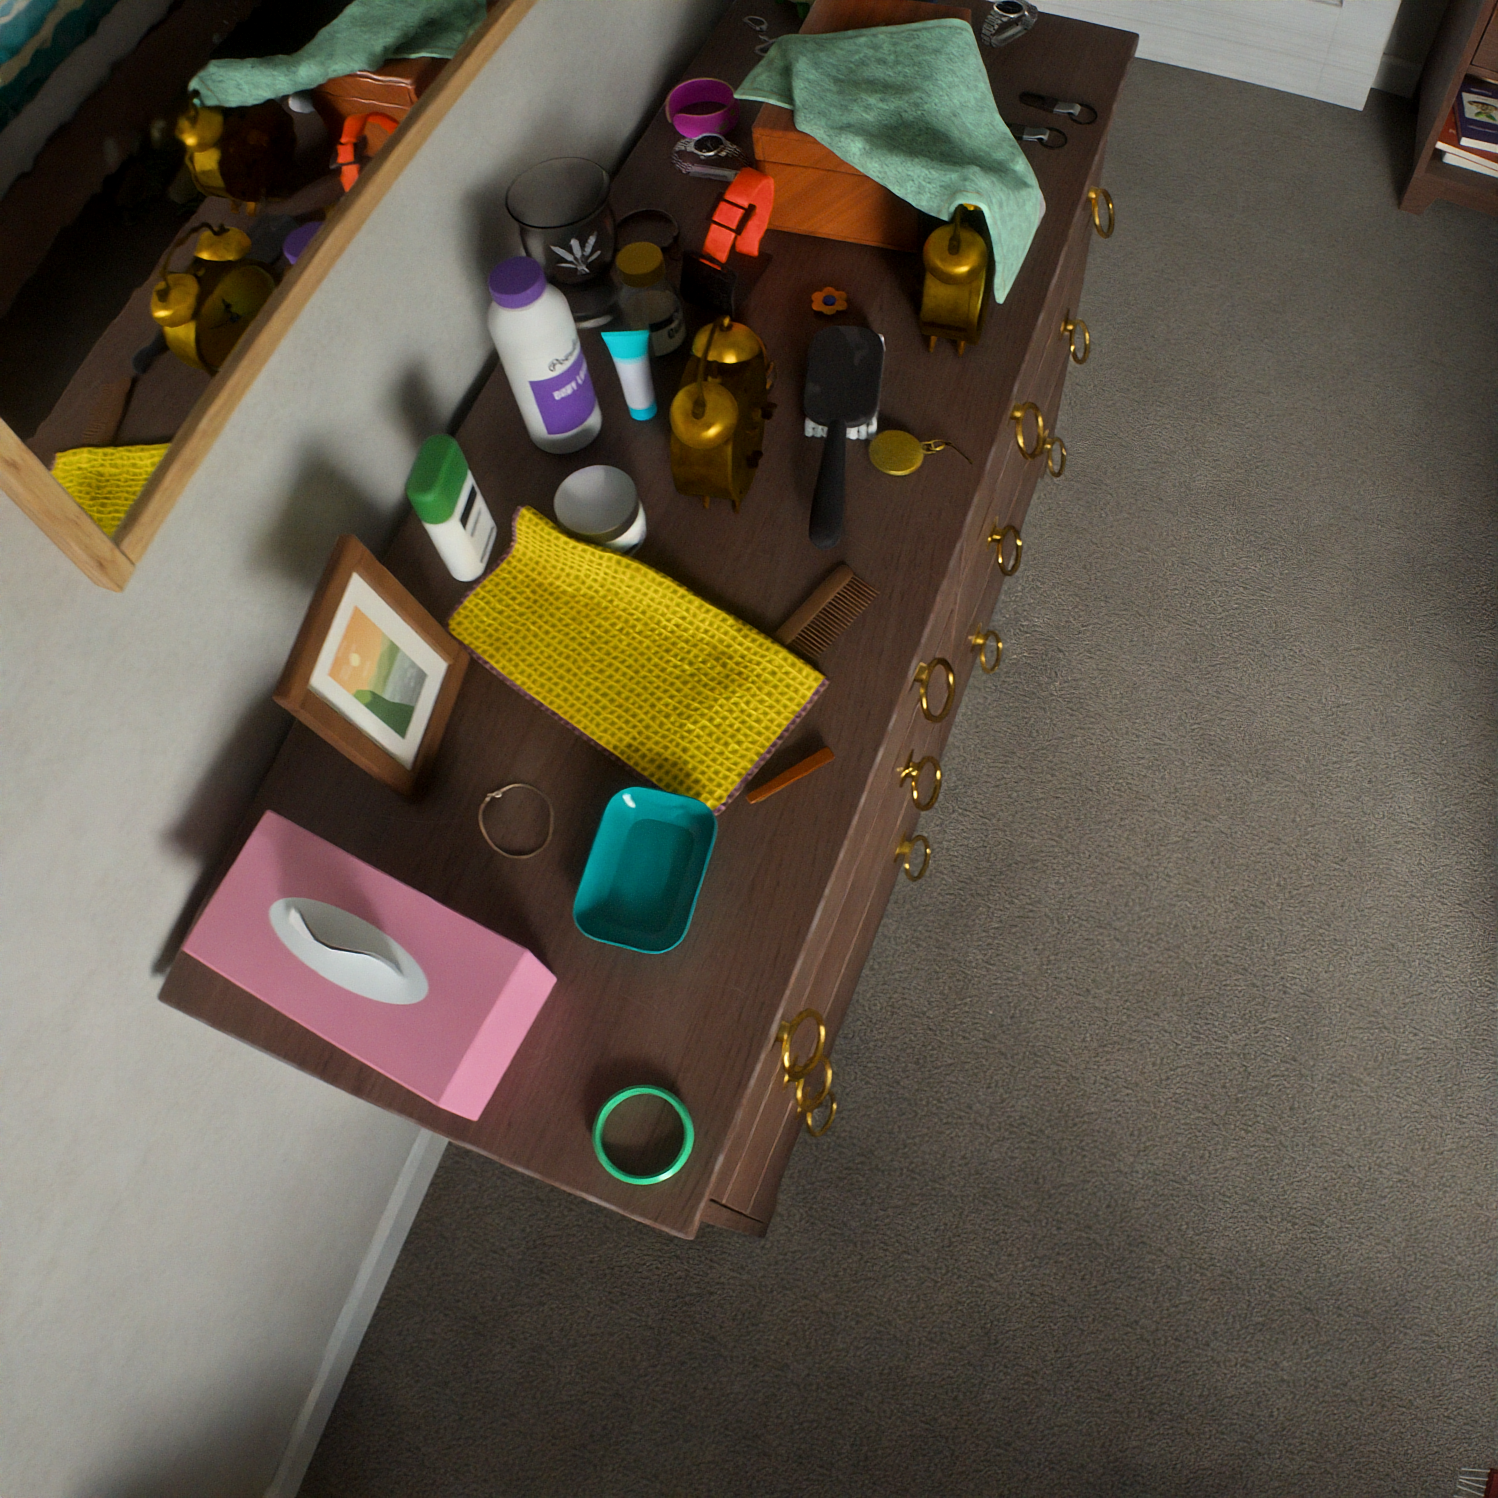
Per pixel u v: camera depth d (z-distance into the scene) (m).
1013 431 1.282
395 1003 0.818
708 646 0.986
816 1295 1.552
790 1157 1.517
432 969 0.825
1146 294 2.112
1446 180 2.045
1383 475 1.931
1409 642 1.814
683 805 0.929
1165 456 1.978
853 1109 1.641
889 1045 1.668
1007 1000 1.676
